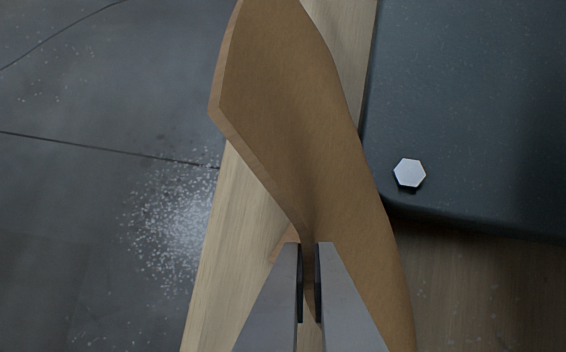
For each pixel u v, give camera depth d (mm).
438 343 282
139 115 1306
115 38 1369
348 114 256
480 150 274
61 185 1269
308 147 210
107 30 1377
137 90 1325
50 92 1338
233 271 299
